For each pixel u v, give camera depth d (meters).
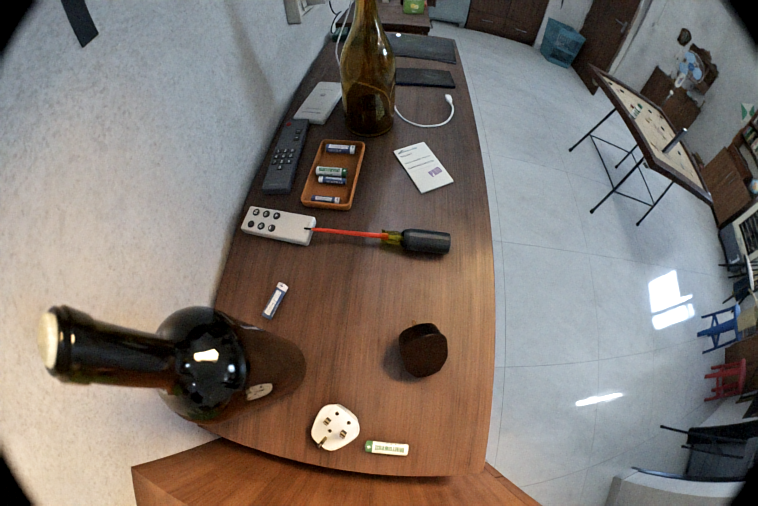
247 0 0.239
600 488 0.671
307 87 0.503
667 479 0.353
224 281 0.331
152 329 0.209
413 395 0.281
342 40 0.601
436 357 0.268
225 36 0.235
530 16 1.919
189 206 0.266
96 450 0.087
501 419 0.905
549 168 1.436
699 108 1.370
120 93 0.122
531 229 1.256
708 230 1.348
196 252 0.290
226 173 0.335
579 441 0.819
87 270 0.124
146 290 0.202
